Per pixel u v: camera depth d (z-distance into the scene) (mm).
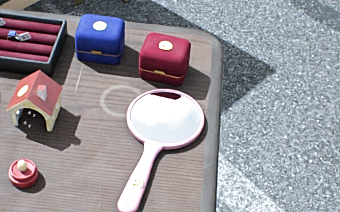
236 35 2225
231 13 2306
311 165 1851
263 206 1742
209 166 888
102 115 940
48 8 2255
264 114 1976
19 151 884
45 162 874
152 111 938
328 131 1946
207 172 881
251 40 2212
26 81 905
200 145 913
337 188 1801
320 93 2057
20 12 1087
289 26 2278
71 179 857
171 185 862
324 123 1968
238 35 2225
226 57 2143
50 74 980
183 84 995
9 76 981
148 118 928
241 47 2183
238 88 2047
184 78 999
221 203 1739
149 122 923
